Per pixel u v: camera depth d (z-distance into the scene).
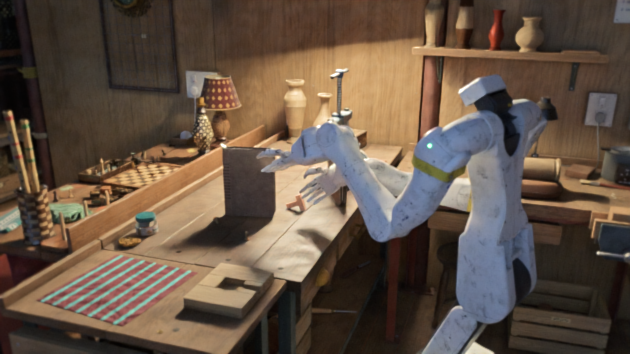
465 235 1.504
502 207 1.465
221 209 2.036
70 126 3.505
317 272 1.784
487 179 1.456
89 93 3.382
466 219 2.320
